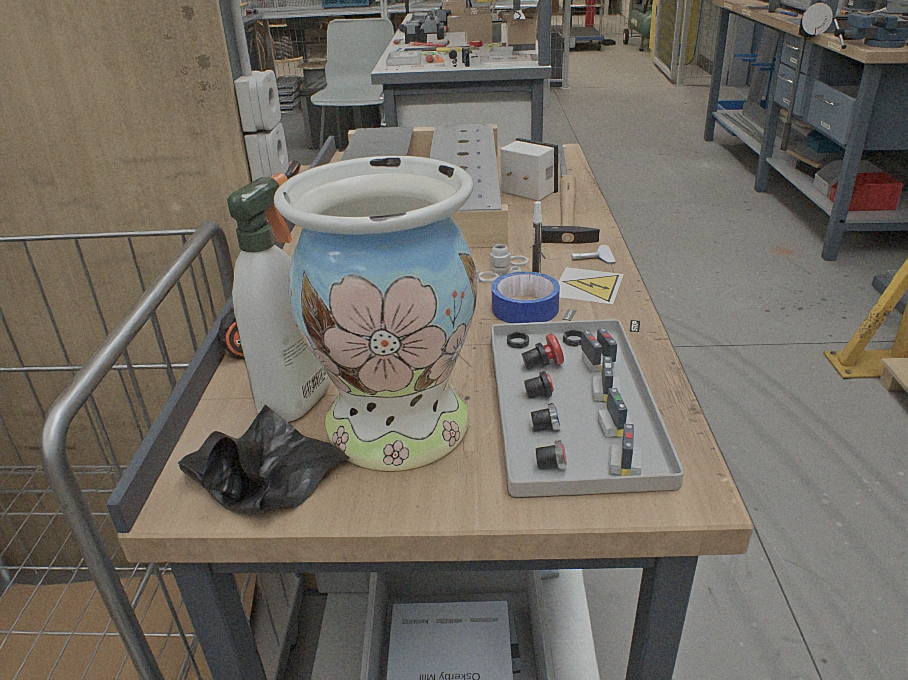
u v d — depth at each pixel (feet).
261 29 19.805
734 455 6.758
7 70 3.496
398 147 4.870
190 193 3.830
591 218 4.231
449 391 2.505
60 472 2.193
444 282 2.079
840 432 6.976
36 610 4.673
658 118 17.352
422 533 2.154
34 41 3.423
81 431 4.708
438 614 4.274
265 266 2.345
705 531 2.128
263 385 2.546
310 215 1.918
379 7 17.550
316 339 2.140
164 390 4.518
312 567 2.379
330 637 4.392
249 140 3.708
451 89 8.530
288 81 19.346
